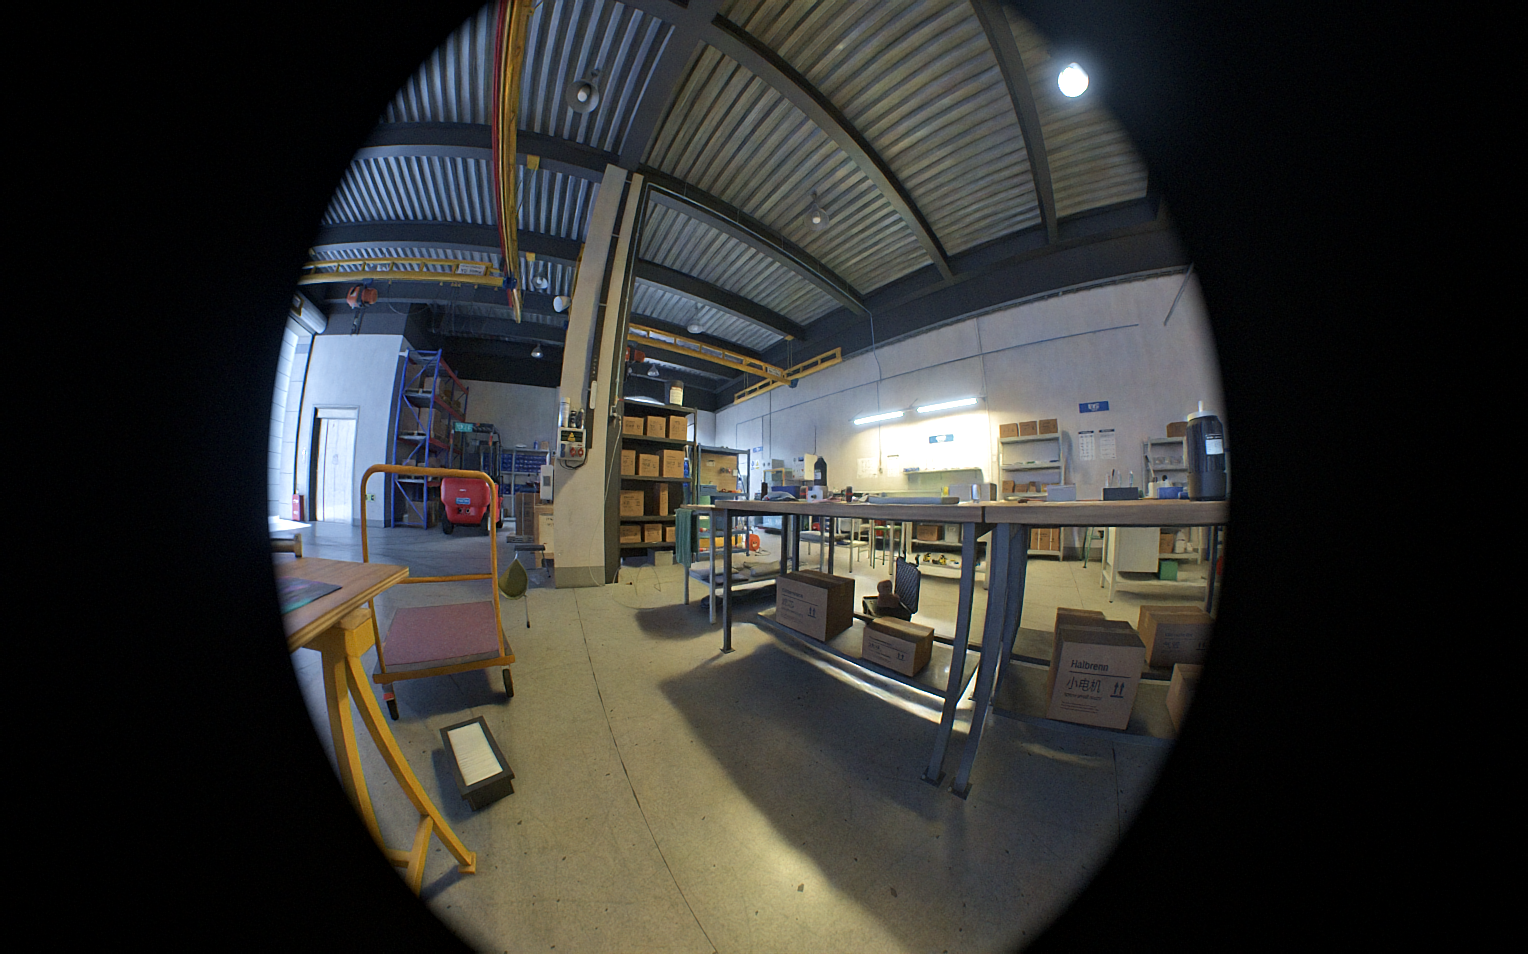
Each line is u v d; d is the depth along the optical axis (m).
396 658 0.658
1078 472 3.187
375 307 3.267
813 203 4.266
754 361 7.239
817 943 0.308
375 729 0.183
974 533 0.744
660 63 1.745
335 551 1.665
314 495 2.400
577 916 0.303
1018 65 0.949
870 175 3.122
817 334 8.133
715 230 4.939
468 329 5.987
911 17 1.163
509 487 7.878
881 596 2.174
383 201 1.770
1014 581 1.019
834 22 1.460
